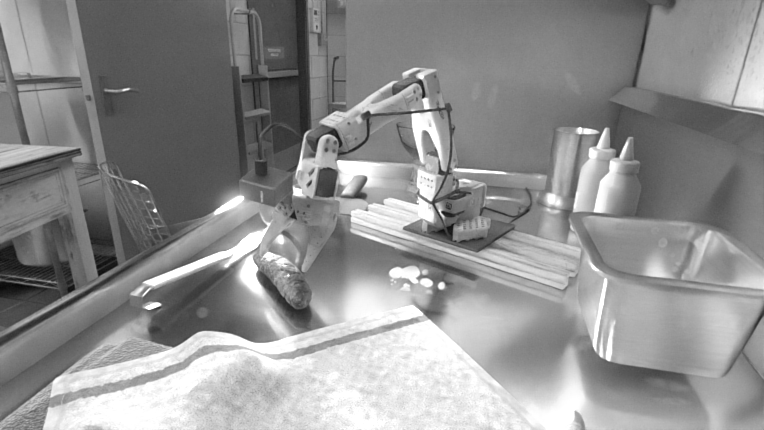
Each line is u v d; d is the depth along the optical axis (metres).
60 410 0.339
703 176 0.599
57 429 0.316
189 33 2.221
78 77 1.976
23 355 0.415
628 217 0.506
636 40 0.950
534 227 0.819
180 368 0.385
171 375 0.379
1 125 2.186
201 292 0.562
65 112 2.089
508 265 0.642
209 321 0.503
